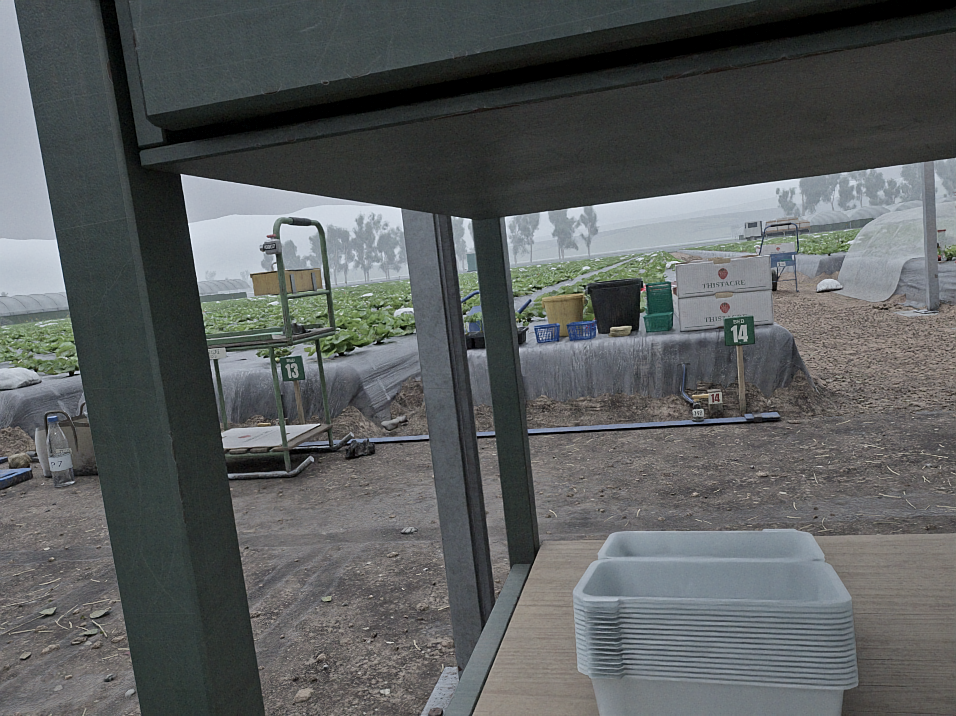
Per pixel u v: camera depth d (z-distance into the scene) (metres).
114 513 0.285
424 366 1.013
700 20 0.204
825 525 1.588
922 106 0.331
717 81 0.231
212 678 0.289
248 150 0.257
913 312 5.029
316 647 1.306
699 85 0.234
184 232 0.294
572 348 2.872
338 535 1.881
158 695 0.293
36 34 0.264
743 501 1.791
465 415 1.011
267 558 1.771
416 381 3.618
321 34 0.228
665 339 2.785
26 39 0.265
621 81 0.224
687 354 2.745
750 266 2.730
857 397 2.715
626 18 0.206
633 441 2.474
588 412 2.780
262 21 0.232
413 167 0.340
